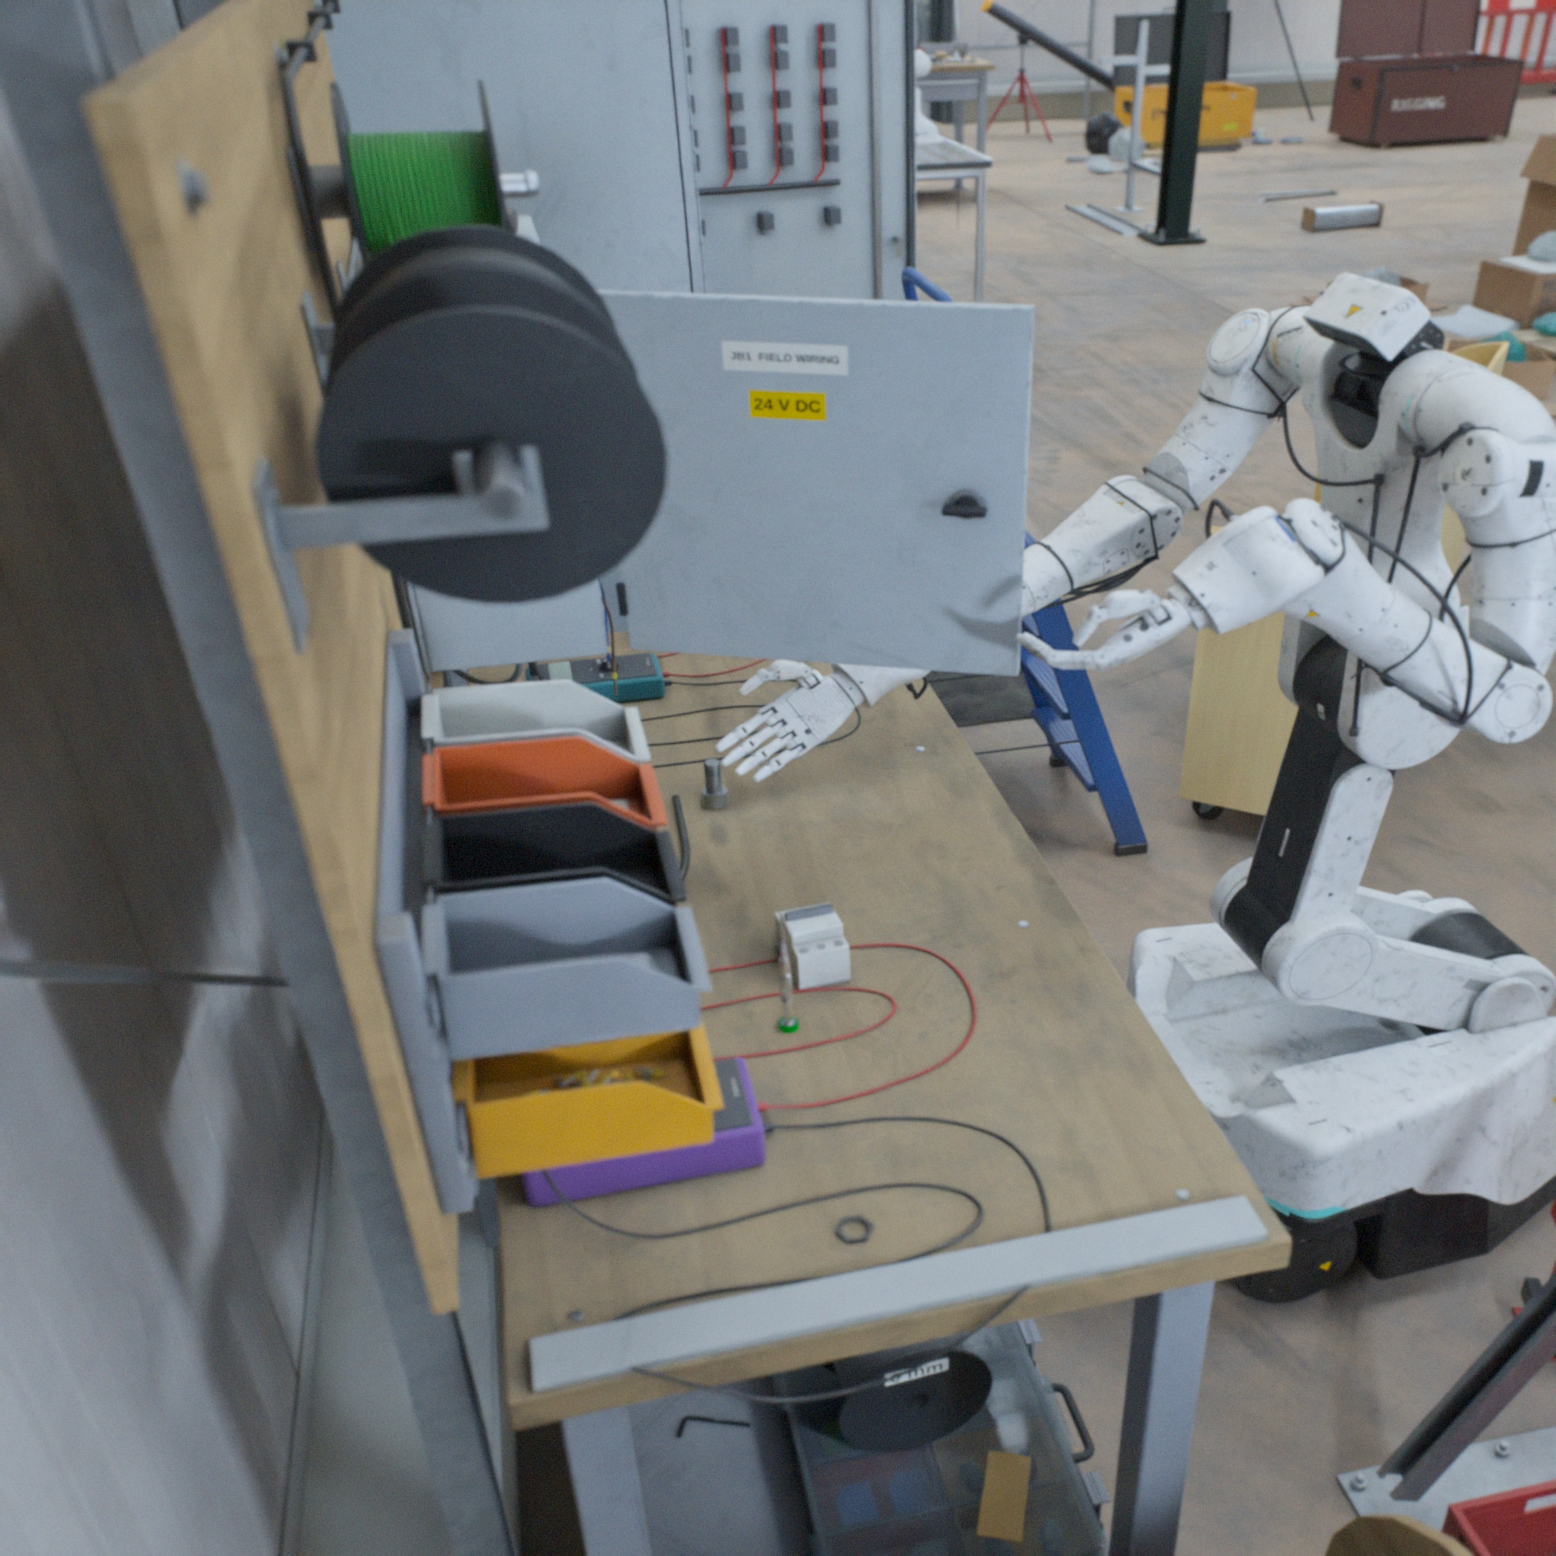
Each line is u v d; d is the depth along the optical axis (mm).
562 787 1290
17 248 1414
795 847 1813
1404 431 1682
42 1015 1146
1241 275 8327
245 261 885
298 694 806
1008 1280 1235
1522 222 8085
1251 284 8138
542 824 1175
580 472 851
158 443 777
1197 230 9036
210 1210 1517
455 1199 1055
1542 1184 2340
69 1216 1140
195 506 798
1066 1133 1391
